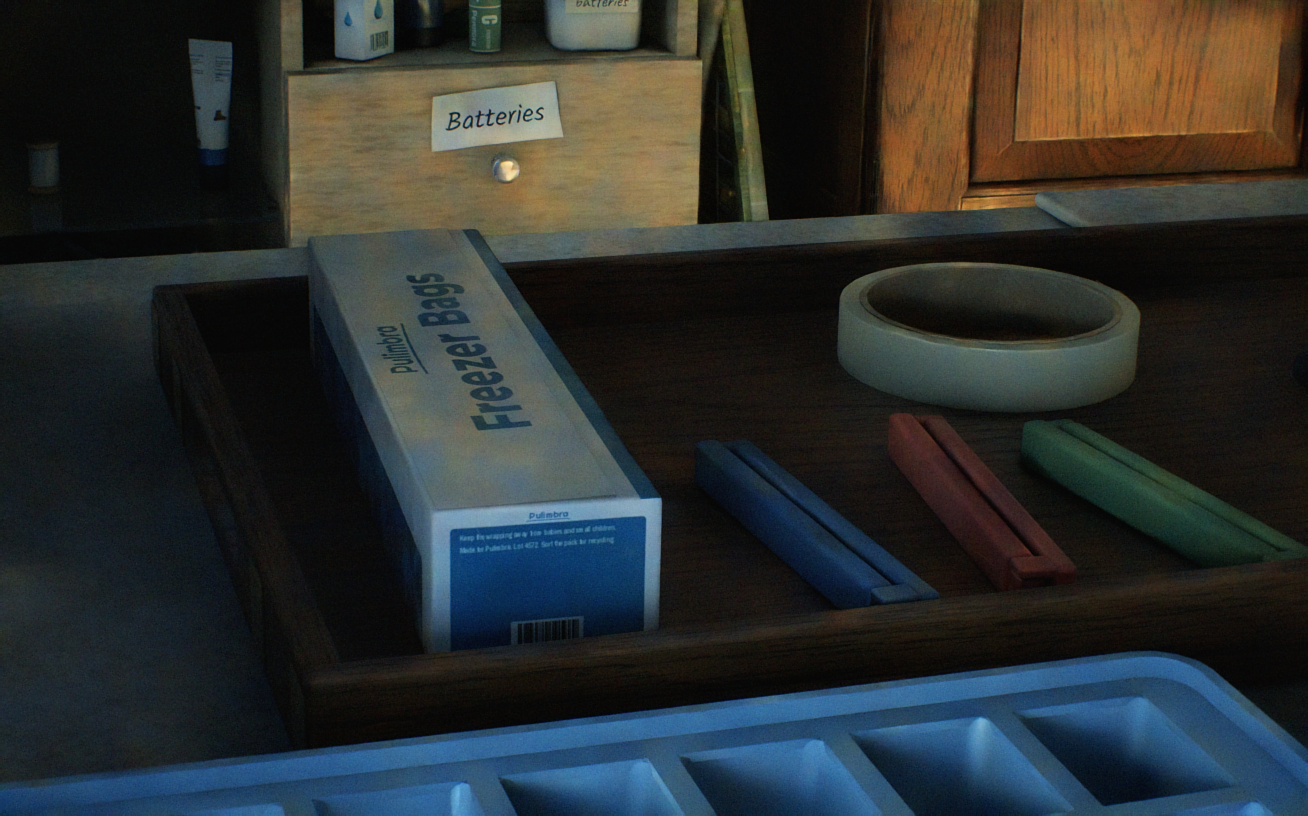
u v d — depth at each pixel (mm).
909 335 731
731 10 2119
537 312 787
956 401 727
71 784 445
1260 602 564
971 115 2120
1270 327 811
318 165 1979
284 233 2013
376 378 621
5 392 748
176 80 2293
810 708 487
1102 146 2167
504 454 572
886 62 2077
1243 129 2196
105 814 444
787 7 2285
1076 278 791
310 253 736
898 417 682
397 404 603
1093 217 944
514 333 659
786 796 481
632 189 2061
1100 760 501
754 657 529
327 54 2025
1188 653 563
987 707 494
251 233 2227
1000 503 624
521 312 676
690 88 2046
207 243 2352
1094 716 499
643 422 711
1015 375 722
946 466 647
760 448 693
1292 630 569
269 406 717
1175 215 950
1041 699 498
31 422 724
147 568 626
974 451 695
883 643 537
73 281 856
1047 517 650
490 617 550
